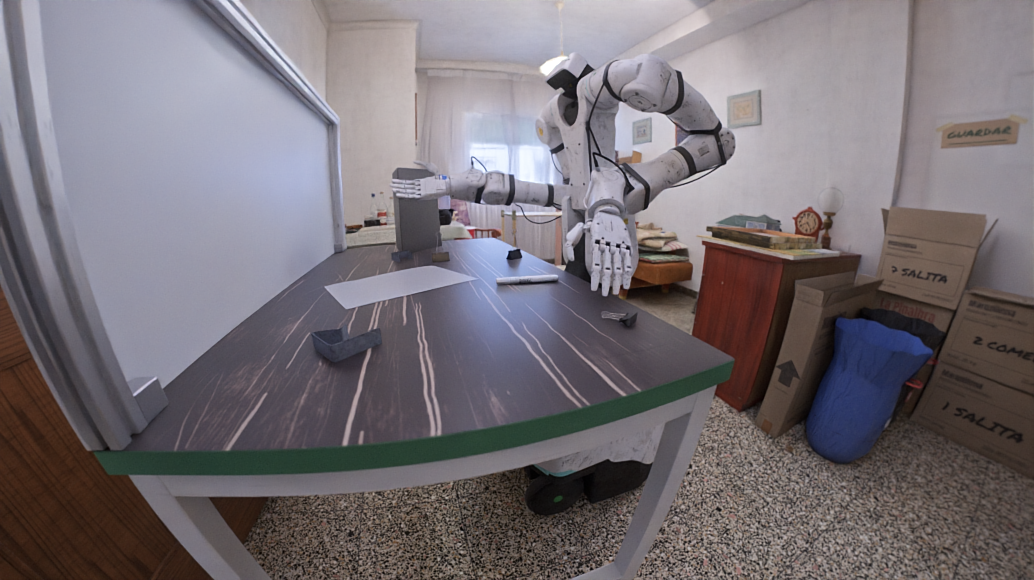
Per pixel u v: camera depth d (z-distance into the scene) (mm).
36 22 90
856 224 1304
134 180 228
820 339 907
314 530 755
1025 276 605
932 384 821
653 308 2697
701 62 2291
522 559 723
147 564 359
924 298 867
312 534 740
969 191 771
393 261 977
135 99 212
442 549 751
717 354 352
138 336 233
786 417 996
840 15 1060
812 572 509
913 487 616
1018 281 629
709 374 326
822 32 1246
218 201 407
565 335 431
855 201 1288
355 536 761
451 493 963
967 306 697
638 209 681
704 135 635
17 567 170
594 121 723
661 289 3270
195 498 228
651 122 3172
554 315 505
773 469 886
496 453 279
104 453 159
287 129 690
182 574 421
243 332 432
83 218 169
